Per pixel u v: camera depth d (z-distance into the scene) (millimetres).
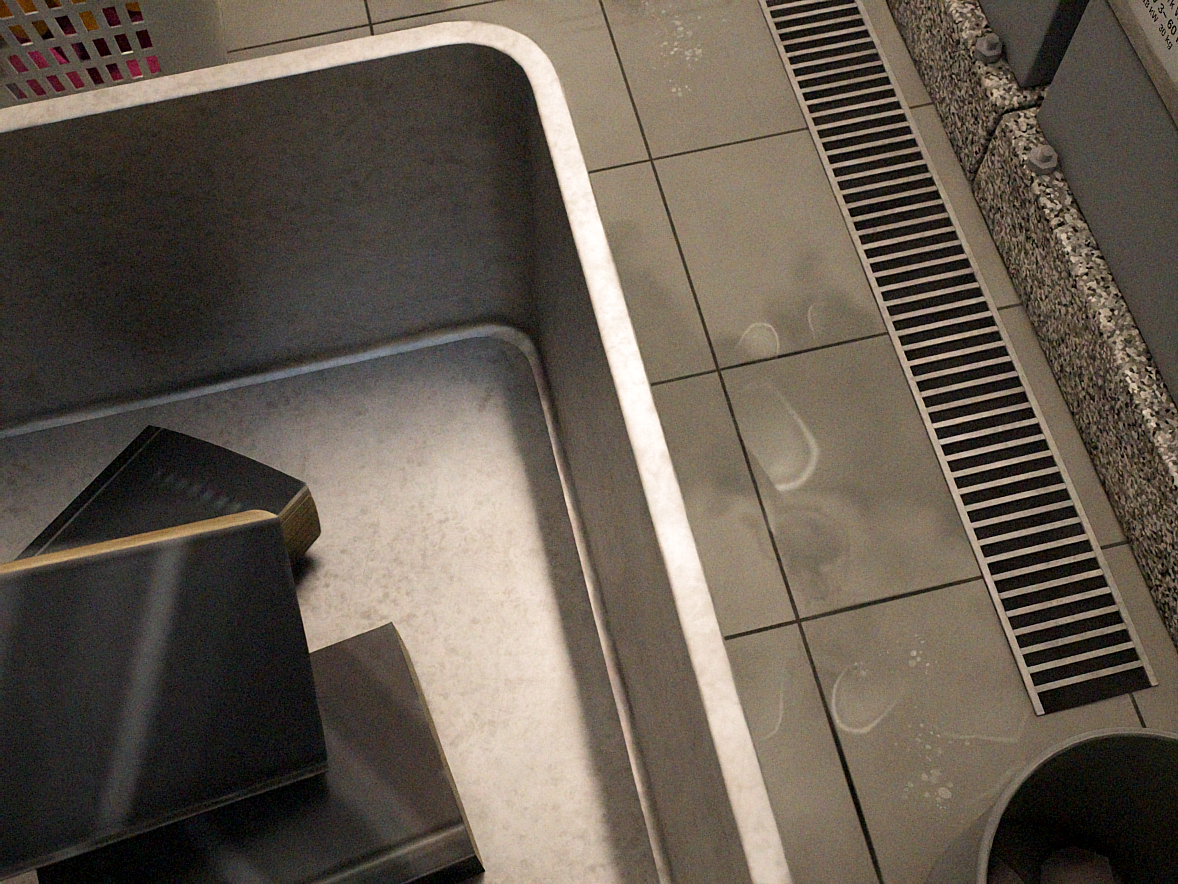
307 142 534
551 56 1607
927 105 1565
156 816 485
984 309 1438
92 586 480
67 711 467
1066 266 1314
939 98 1535
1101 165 1262
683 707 432
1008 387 1395
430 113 536
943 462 1355
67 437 663
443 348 682
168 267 584
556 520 639
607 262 458
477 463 653
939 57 1509
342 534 637
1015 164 1376
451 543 634
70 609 474
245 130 519
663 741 504
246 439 661
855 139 1542
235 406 669
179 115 503
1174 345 1203
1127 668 1257
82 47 1561
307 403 669
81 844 469
